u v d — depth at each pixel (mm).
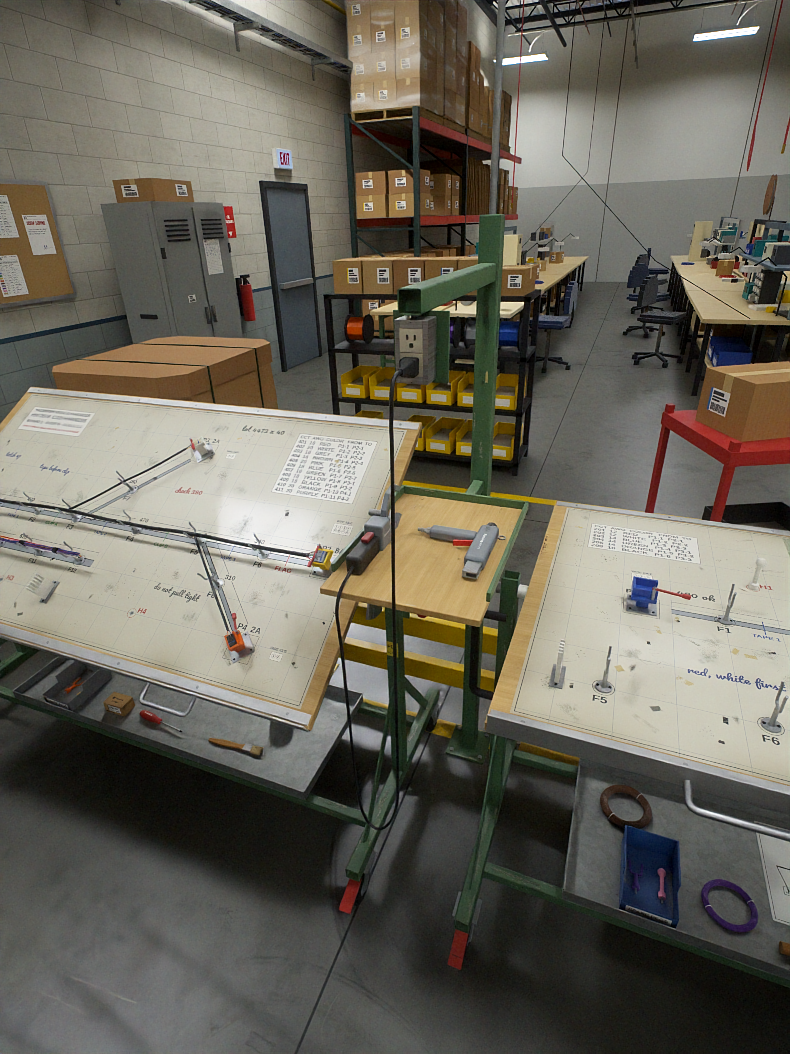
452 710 2257
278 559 1526
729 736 922
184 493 1733
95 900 1658
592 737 925
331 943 1541
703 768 868
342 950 1525
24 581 1678
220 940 1555
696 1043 1332
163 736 1972
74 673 2223
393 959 1503
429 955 1508
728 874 1505
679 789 1711
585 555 1424
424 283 959
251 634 1420
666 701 992
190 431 1880
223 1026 1388
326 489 1622
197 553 1596
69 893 1678
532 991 1432
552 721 961
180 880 1702
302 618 1414
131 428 1954
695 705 982
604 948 1510
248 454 1765
